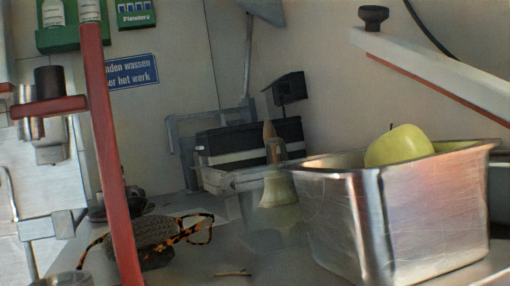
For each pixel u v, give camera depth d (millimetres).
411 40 718
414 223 327
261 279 418
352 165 474
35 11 1282
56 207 1275
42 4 1224
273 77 1391
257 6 1178
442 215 335
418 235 329
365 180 318
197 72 1434
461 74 482
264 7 1184
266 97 1489
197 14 1438
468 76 473
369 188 318
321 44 1038
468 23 587
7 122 1251
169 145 1320
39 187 1262
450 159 335
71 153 1293
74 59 1318
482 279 317
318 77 1085
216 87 1455
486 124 589
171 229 540
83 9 1250
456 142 400
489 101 447
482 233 350
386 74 807
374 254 325
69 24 1304
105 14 1338
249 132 1074
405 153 396
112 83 1352
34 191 1257
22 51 1270
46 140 1187
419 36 696
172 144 1217
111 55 1353
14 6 1262
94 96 321
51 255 954
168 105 1404
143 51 1383
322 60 1048
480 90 457
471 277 325
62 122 1213
